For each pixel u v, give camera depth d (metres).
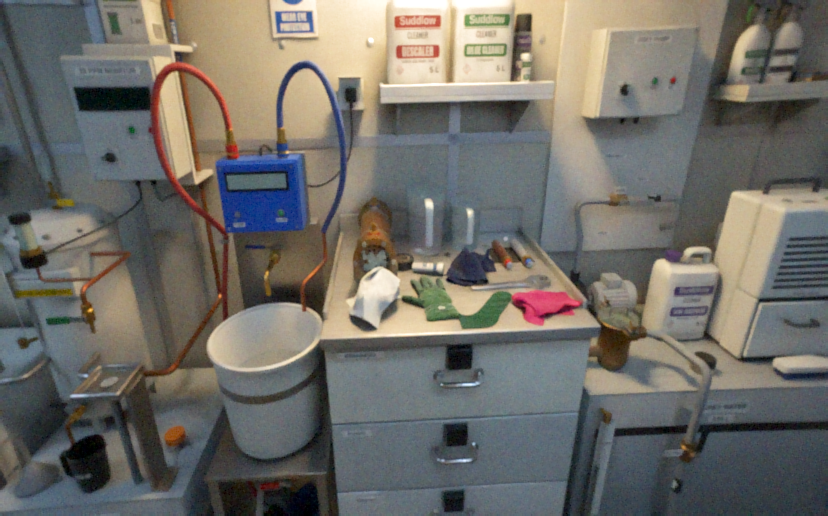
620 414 1.330
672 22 1.418
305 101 1.462
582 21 1.403
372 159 1.541
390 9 1.237
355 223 1.605
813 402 1.344
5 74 1.360
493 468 1.229
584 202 1.538
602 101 1.386
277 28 1.377
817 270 1.323
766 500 1.485
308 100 1.462
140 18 1.232
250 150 1.510
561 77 1.459
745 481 1.451
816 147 1.603
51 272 1.221
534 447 1.209
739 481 1.450
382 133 1.511
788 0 1.376
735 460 1.417
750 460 1.419
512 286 1.237
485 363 1.103
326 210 1.597
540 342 1.089
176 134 1.269
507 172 1.580
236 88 1.438
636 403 1.318
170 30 1.371
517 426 1.180
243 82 1.433
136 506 1.236
